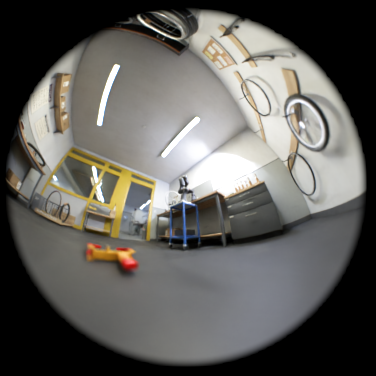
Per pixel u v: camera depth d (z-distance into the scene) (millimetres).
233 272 288
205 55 427
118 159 2618
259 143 1503
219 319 58
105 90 755
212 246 1195
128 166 2991
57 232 308
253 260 349
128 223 6976
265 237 777
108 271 229
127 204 7461
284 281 84
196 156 2836
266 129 1009
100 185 3753
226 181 1967
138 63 540
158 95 1224
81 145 1695
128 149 2344
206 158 2784
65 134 931
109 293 100
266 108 626
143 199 6421
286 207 876
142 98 1216
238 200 1202
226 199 1366
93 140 1734
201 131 2059
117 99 1071
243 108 1232
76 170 2442
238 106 1360
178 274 345
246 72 360
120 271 272
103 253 335
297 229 494
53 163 837
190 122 1840
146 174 3507
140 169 3210
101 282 133
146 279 260
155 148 2461
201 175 2708
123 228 6493
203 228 2009
